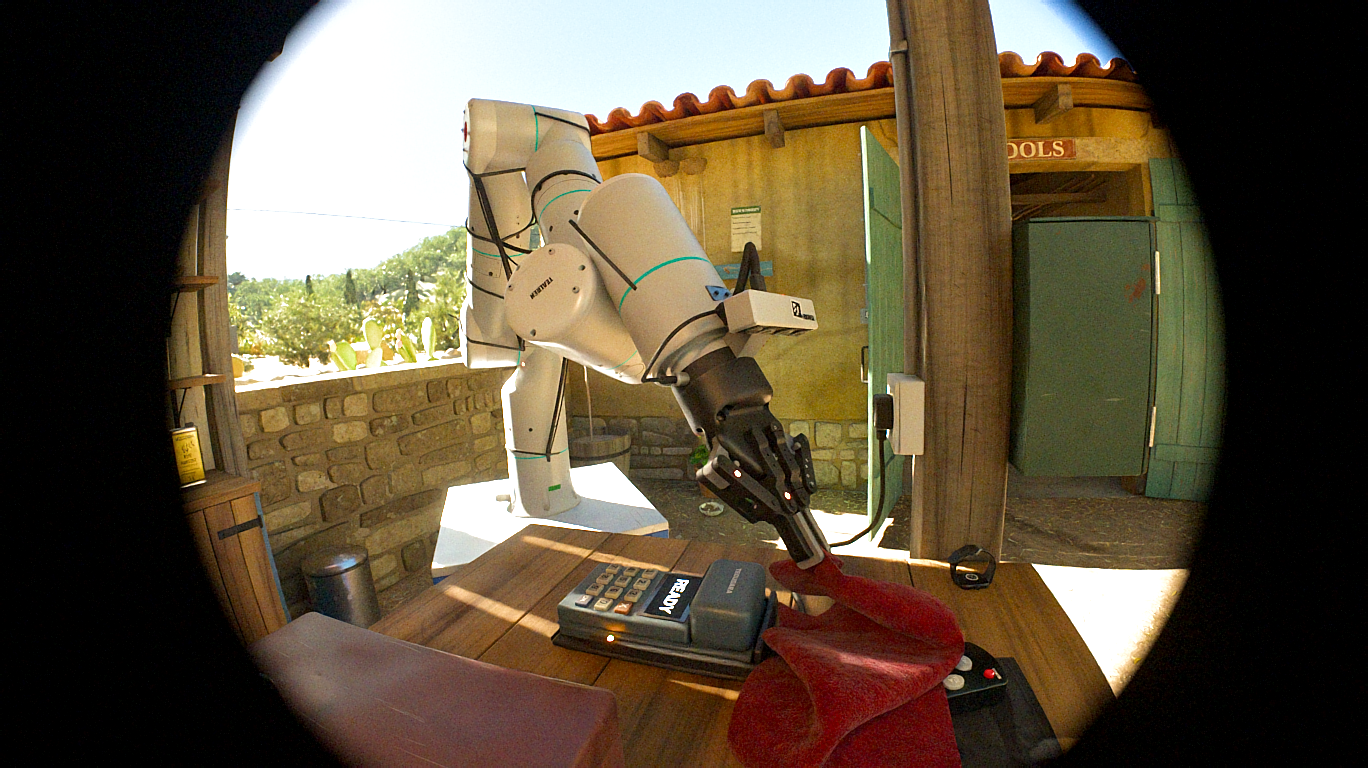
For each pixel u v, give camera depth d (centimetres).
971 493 48.6
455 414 253.9
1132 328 38.8
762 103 281.2
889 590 31.5
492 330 84.2
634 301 38.4
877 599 31.1
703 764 26.4
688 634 35.2
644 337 37.8
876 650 30.6
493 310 81.6
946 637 29.2
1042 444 42.5
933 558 50.6
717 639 34.2
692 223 322.0
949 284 47.0
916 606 30.7
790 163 297.9
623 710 31.2
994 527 48.2
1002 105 43.3
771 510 31.9
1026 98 243.2
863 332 296.8
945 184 45.9
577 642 37.7
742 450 33.8
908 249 51.2
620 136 291.0
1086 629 149.1
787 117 278.0
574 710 20.9
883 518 254.4
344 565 156.9
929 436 49.4
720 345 37.1
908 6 44.7
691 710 31.0
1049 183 420.9
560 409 91.4
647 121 282.2
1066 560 198.8
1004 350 46.1
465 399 261.9
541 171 59.3
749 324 31.2
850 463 309.2
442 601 45.2
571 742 18.9
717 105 267.2
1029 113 251.2
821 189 294.2
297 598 163.4
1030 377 42.2
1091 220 38.7
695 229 321.8
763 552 54.1
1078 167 255.5
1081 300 40.0
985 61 43.0
